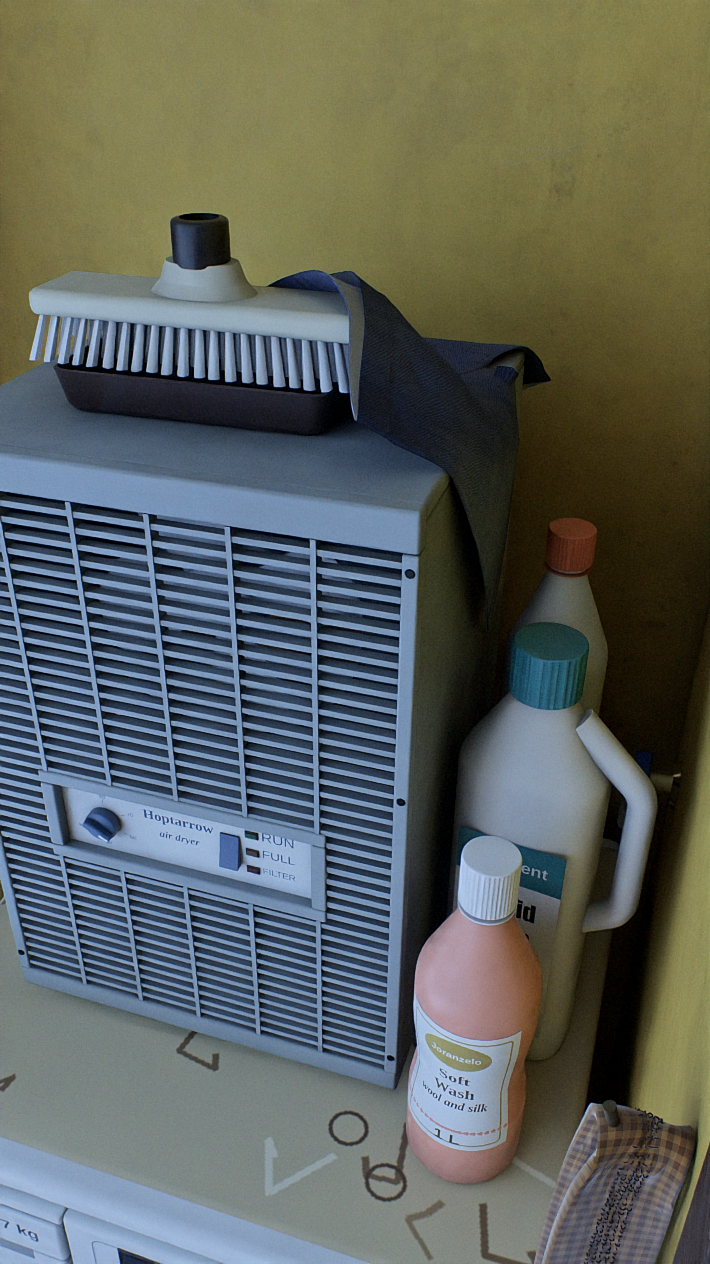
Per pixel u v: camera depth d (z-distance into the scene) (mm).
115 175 1036
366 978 824
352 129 944
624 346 964
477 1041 738
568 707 767
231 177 1000
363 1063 880
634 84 858
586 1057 931
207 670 720
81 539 702
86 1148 858
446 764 842
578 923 846
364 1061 881
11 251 1113
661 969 808
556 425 1021
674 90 852
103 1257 847
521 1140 865
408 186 954
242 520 644
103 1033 951
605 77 862
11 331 1163
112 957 917
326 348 709
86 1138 865
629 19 837
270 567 765
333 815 754
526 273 959
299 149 968
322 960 834
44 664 768
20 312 1147
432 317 1007
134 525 674
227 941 856
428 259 981
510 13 861
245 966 865
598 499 1046
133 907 872
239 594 685
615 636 1116
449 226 960
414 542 614
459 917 735
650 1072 736
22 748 819
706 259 906
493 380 792
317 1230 802
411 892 788
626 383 980
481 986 726
